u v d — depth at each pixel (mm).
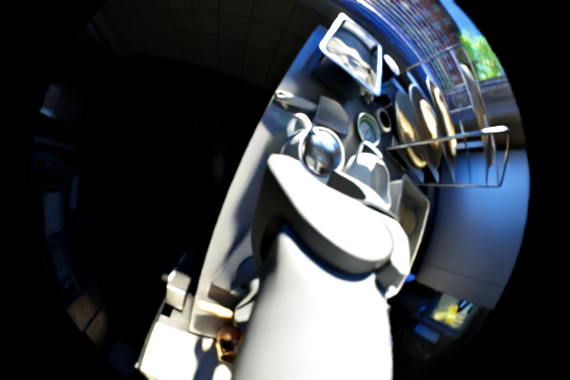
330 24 387
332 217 58
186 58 824
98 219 682
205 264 248
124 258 773
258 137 279
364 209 71
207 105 1031
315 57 319
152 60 810
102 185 720
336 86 303
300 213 57
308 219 54
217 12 400
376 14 261
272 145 286
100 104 632
